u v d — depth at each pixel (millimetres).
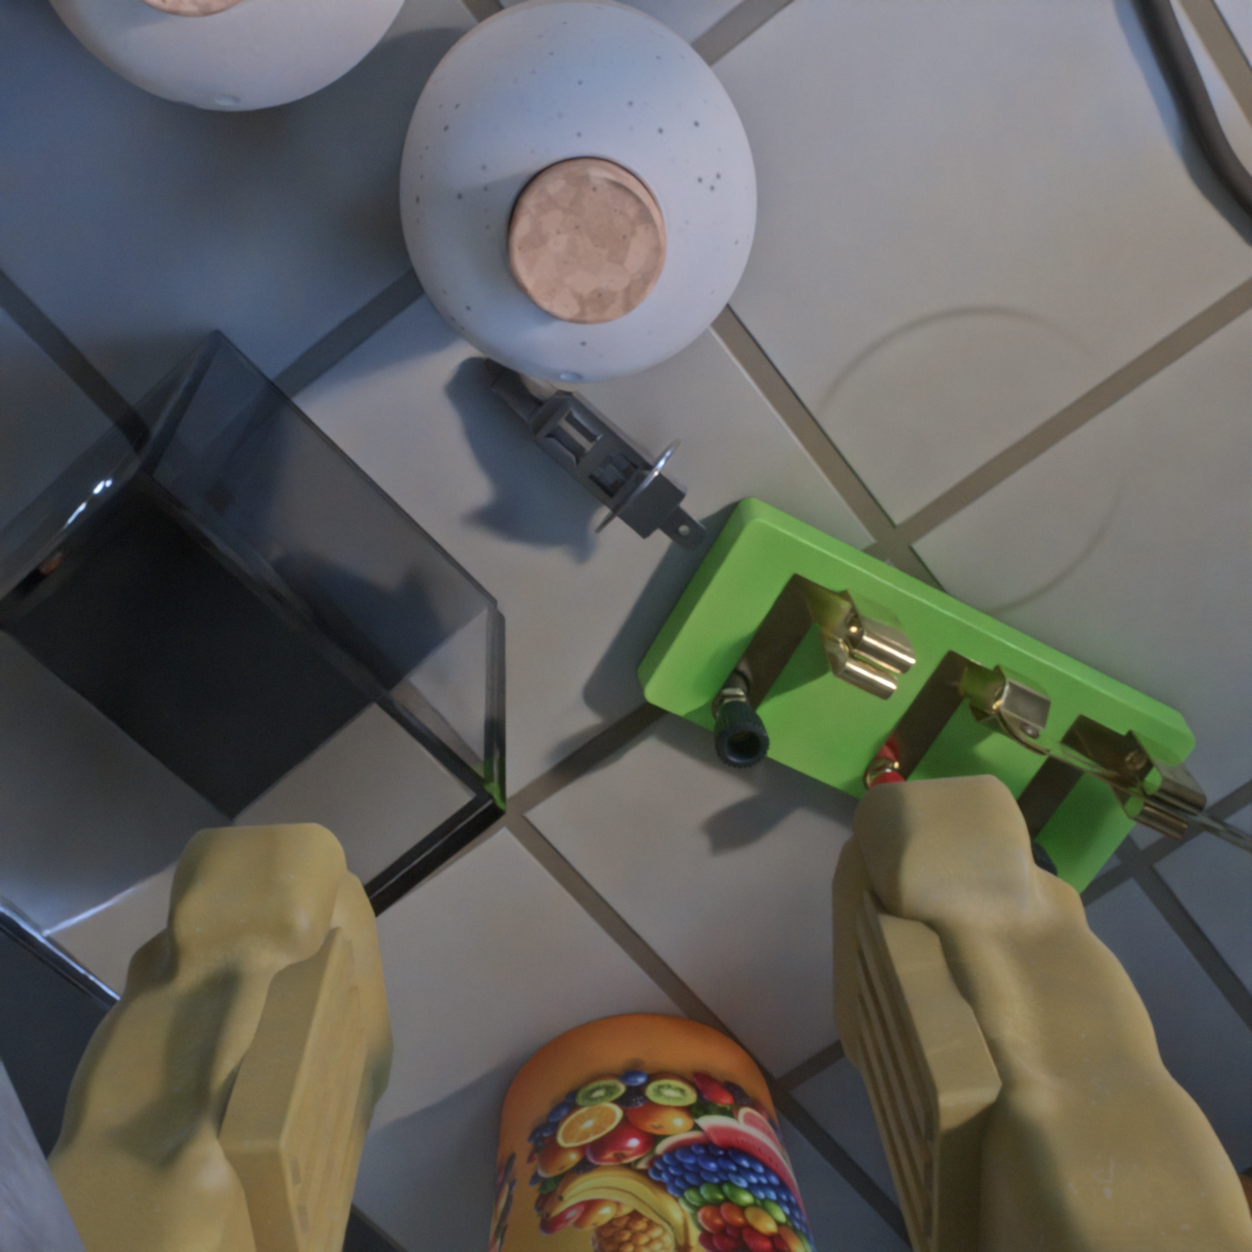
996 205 315
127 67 234
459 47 261
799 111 306
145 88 239
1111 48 305
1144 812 338
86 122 299
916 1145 139
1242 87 309
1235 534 348
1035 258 320
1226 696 364
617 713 356
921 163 311
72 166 302
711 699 344
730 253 249
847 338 325
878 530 342
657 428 330
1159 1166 127
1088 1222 123
